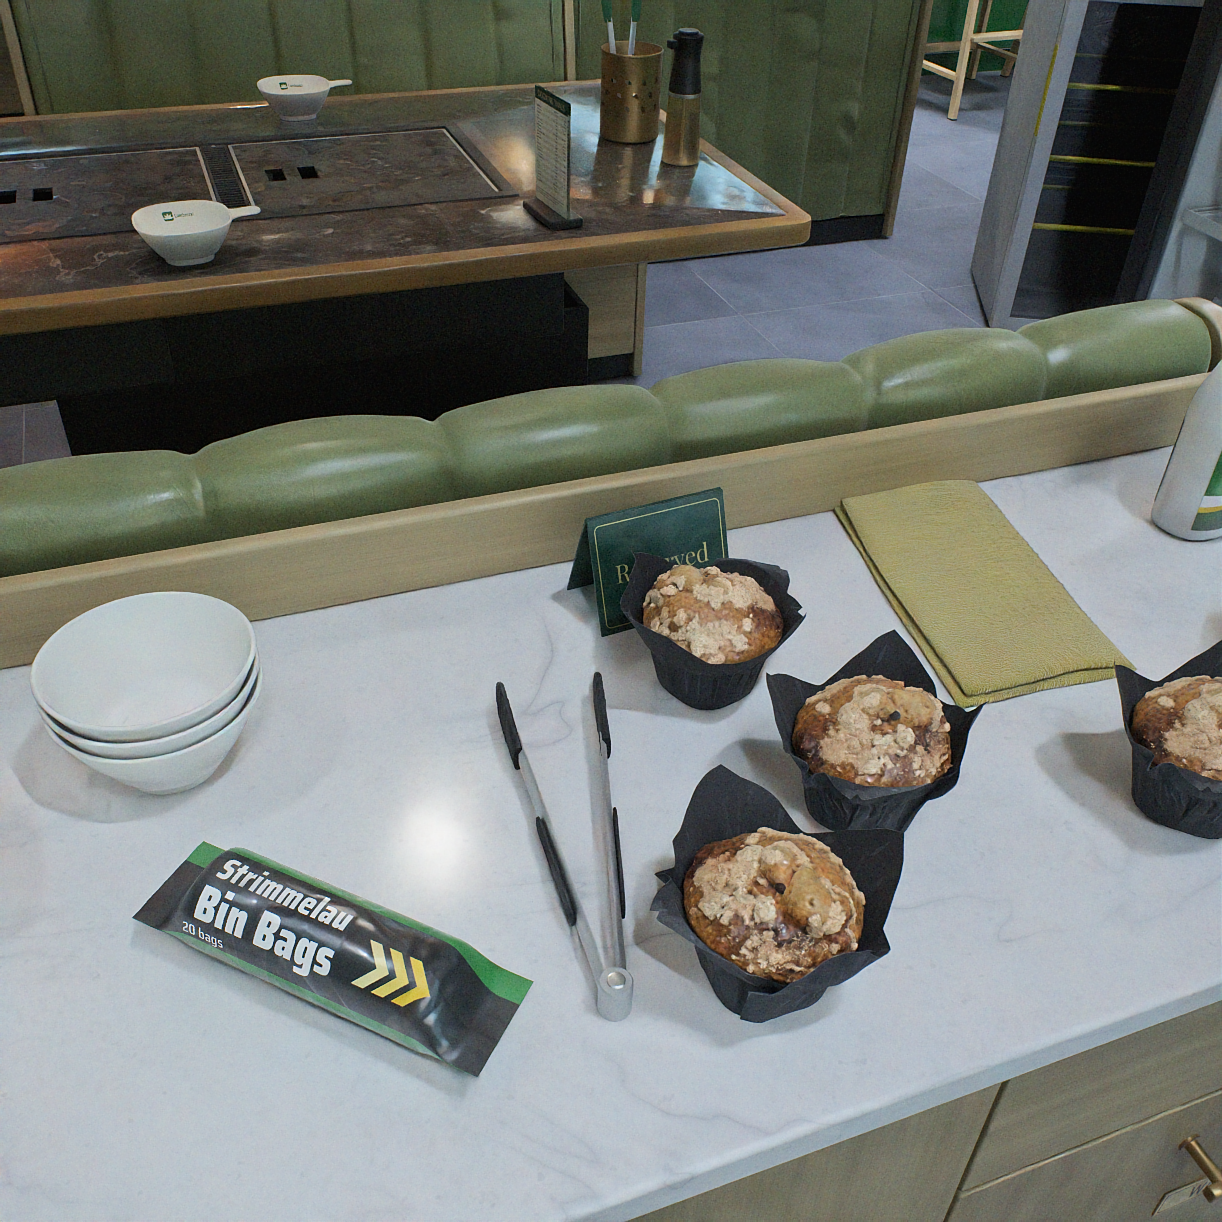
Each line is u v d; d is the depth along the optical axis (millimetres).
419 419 869
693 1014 565
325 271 1486
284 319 1649
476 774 685
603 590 777
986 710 742
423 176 1789
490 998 539
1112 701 752
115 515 773
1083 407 947
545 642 781
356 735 707
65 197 1670
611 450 878
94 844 635
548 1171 503
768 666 769
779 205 1730
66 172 1753
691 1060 546
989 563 851
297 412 1823
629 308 2786
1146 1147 746
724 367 943
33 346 1417
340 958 526
